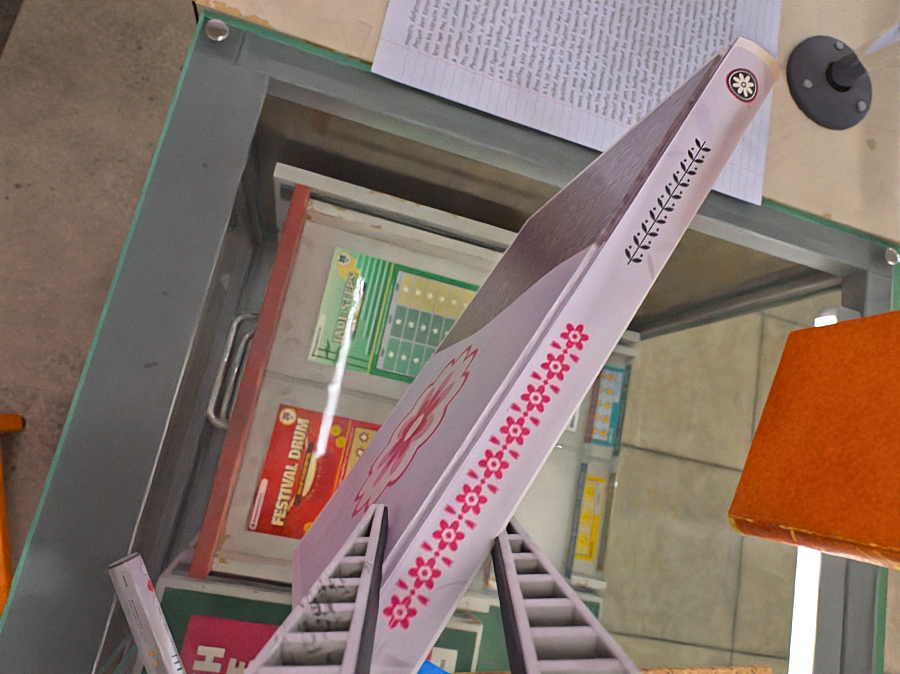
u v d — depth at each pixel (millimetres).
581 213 245
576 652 123
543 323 183
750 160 451
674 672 371
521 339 192
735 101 204
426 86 394
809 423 376
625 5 444
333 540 246
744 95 205
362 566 150
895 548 289
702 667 379
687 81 233
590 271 183
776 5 482
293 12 379
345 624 131
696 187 195
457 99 398
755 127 457
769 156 457
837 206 466
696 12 460
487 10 414
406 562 155
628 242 185
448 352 313
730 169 445
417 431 243
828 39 483
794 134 467
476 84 403
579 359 175
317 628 131
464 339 295
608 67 432
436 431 212
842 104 472
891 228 477
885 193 481
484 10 414
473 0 413
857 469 329
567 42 427
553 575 143
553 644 122
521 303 230
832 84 470
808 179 463
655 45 446
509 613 131
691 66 451
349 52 385
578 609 130
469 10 411
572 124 417
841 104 472
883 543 295
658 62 444
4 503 966
